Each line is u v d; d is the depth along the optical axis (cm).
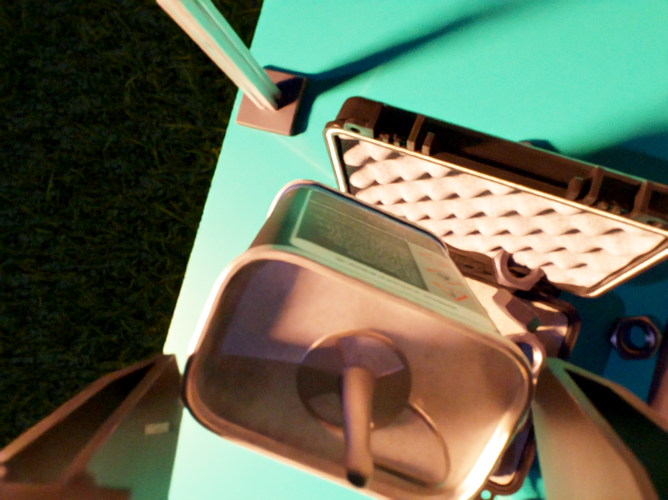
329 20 56.3
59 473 10.6
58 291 138.7
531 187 29.4
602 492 8.9
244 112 55.9
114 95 142.9
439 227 42.8
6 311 140.5
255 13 133.9
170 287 134.4
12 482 6.1
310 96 56.0
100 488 6.0
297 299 12.1
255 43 57.6
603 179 29.4
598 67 51.0
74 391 138.4
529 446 43.6
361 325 12.2
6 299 140.5
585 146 50.7
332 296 12.1
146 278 131.5
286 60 56.8
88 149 139.0
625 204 28.9
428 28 54.3
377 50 55.1
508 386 12.5
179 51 140.4
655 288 48.6
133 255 138.3
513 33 52.7
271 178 56.1
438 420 12.8
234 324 12.3
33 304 142.5
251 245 13.3
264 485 53.8
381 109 30.5
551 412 11.2
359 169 38.5
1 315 144.0
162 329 134.5
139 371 11.5
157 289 136.4
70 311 139.5
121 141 135.5
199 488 55.0
